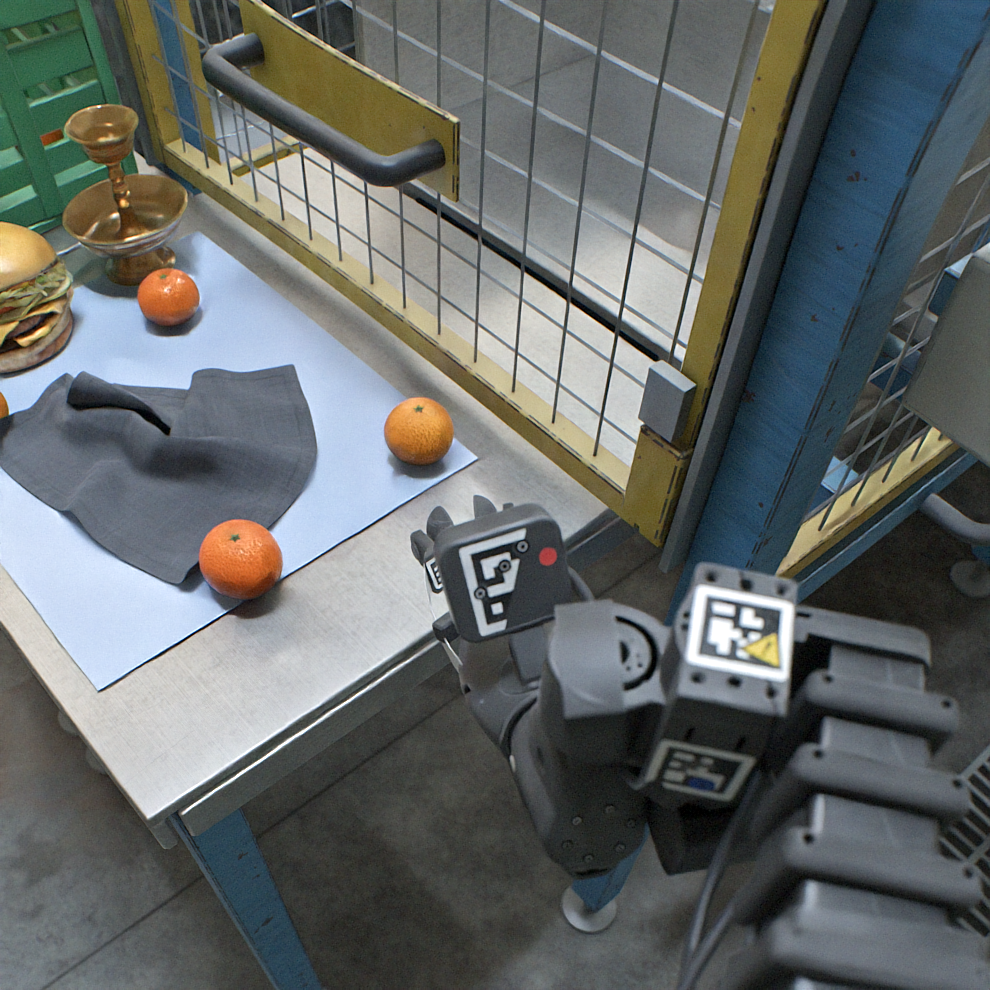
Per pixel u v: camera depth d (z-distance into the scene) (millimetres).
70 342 803
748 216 445
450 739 1457
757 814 301
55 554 687
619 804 355
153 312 782
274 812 1397
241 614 663
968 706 1486
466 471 728
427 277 844
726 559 636
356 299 787
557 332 807
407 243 871
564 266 588
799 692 290
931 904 249
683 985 300
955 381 481
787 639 280
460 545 378
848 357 481
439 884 1343
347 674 639
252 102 626
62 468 727
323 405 760
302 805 1403
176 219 791
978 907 1324
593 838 365
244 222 891
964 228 515
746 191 437
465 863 1358
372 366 786
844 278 440
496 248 981
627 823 362
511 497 715
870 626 295
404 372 782
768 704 269
